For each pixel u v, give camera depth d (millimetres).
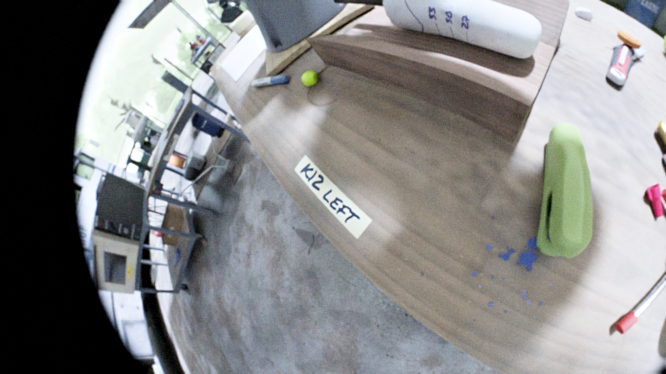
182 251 1215
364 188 211
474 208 176
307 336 895
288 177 247
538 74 184
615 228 127
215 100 2412
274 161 265
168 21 5407
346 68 279
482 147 192
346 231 201
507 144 186
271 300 1028
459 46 225
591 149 158
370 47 205
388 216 194
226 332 1021
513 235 158
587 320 107
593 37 195
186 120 983
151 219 2352
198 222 1540
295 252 1098
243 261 1190
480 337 134
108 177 580
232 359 918
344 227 203
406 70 194
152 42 4922
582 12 203
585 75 183
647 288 90
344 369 780
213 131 1419
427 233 179
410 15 208
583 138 164
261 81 341
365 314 879
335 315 910
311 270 1033
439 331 145
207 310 1146
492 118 174
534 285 138
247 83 399
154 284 1661
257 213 1288
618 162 143
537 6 183
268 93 340
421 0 184
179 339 1136
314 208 220
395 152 216
